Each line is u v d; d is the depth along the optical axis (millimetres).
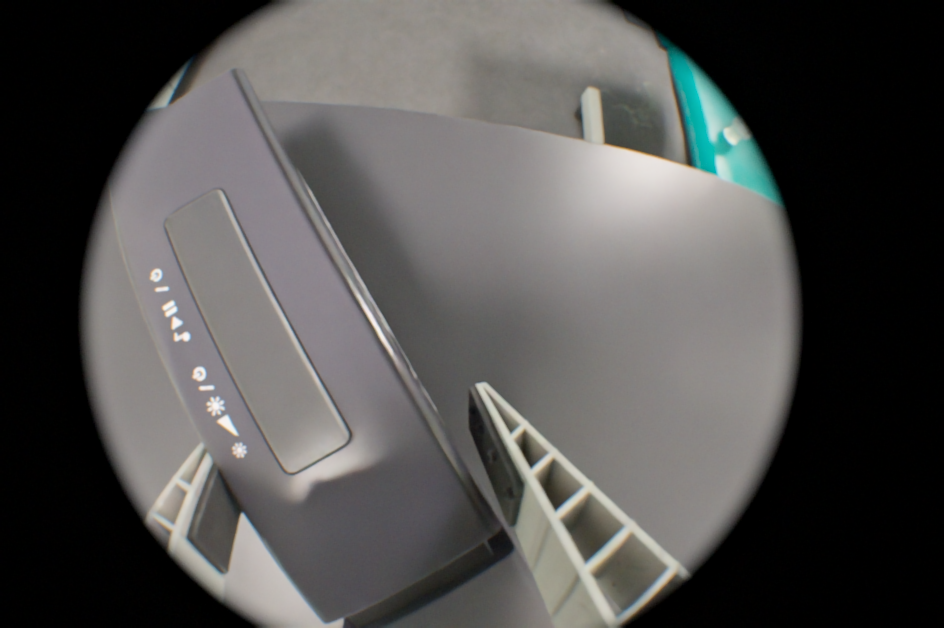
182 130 71
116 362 124
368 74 989
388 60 1003
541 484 65
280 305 70
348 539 64
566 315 148
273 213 71
